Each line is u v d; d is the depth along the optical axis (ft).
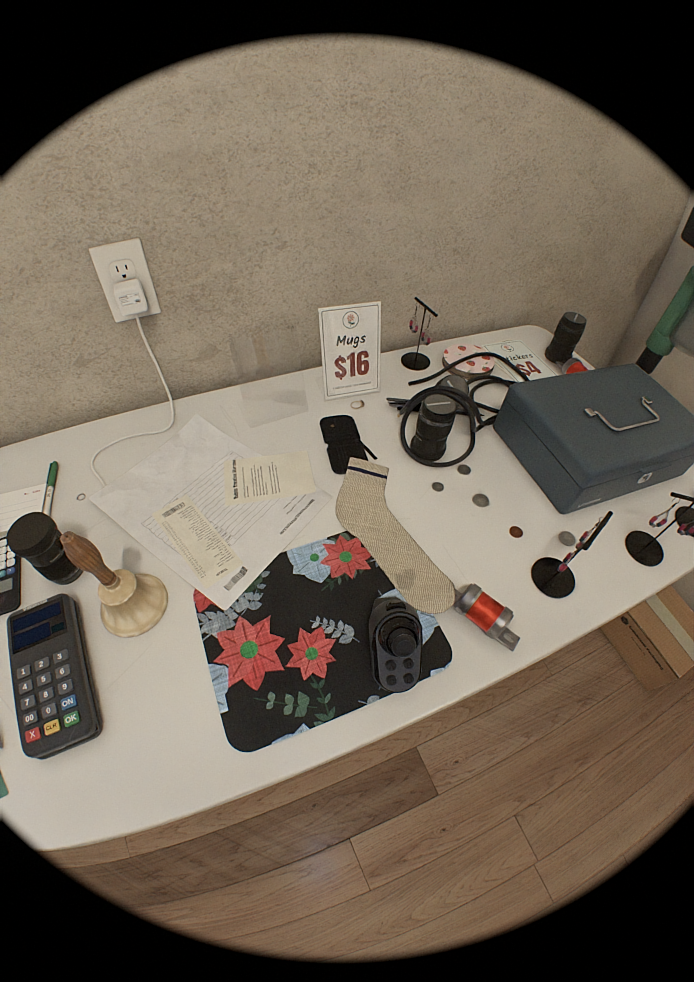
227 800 1.180
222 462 2.022
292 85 1.421
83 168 1.374
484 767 3.233
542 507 1.899
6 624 1.386
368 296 2.363
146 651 1.450
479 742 3.357
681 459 1.854
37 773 1.168
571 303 3.037
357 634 1.508
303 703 1.357
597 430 1.793
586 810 2.988
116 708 1.322
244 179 1.658
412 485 1.962
